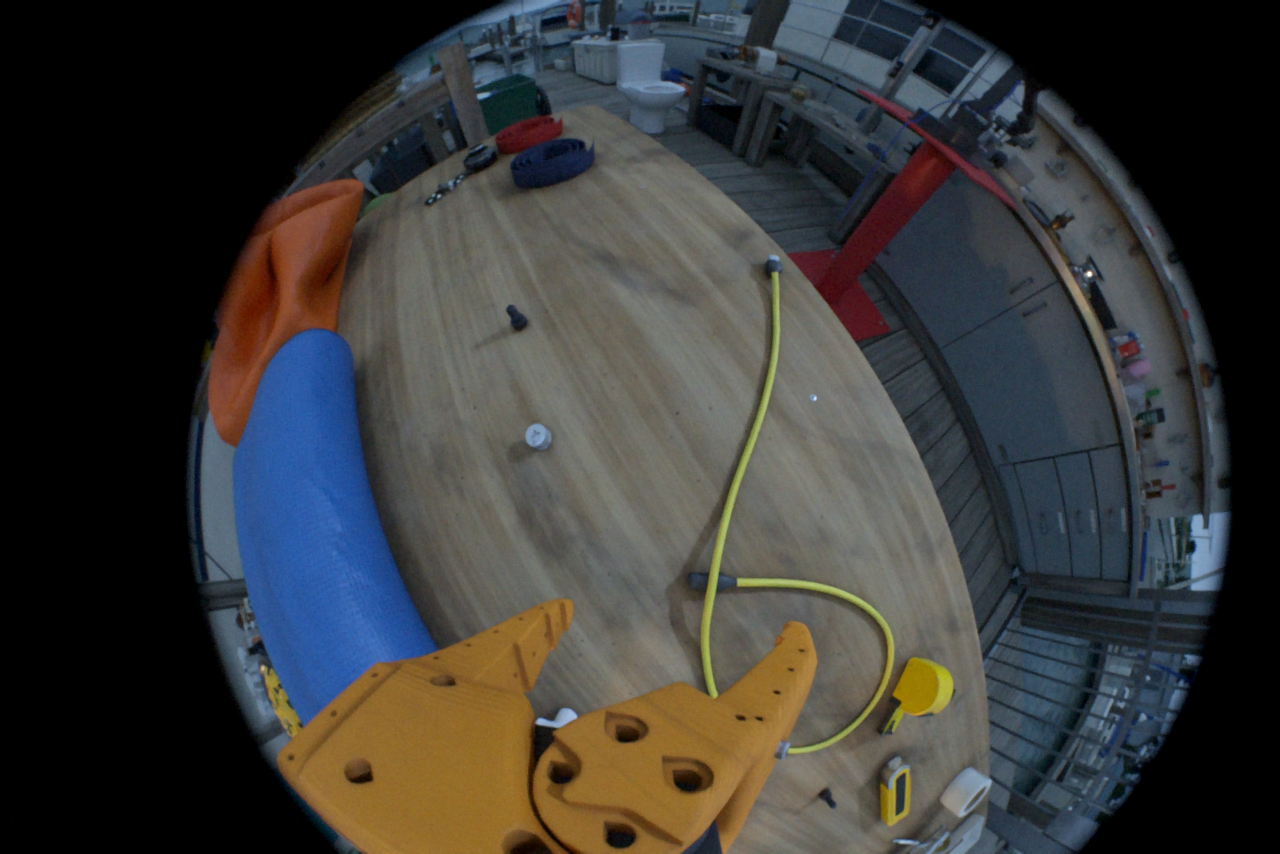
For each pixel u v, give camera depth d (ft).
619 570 0.617
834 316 0.780
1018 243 1.585
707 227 0.747
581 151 0.626
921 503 0.767
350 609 0.274
